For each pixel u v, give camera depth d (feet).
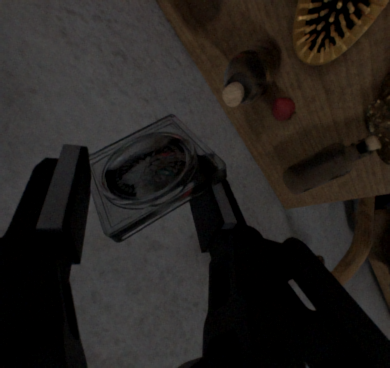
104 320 0.412
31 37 0.410
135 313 0.459
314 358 0.214
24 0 0.413
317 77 0.654
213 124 0.810
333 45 0.560
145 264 0.497
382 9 0.486
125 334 0.436
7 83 0.370
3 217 0.335
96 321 0.402
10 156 0.355
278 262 0.226
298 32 0.570
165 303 0.517
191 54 0.756
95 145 0.463
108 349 0.408
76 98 0.452
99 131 0.475
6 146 0.353
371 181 0.826
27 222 0.167
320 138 0.785
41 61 0.415
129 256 0.472
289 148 0.866
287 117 0.716
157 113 0.612
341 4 0.456
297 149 0.855
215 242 0.243
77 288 0.389
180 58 0.737
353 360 0.180
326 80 0.650
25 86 0.388
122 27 0.577
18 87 0.380
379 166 0.772
